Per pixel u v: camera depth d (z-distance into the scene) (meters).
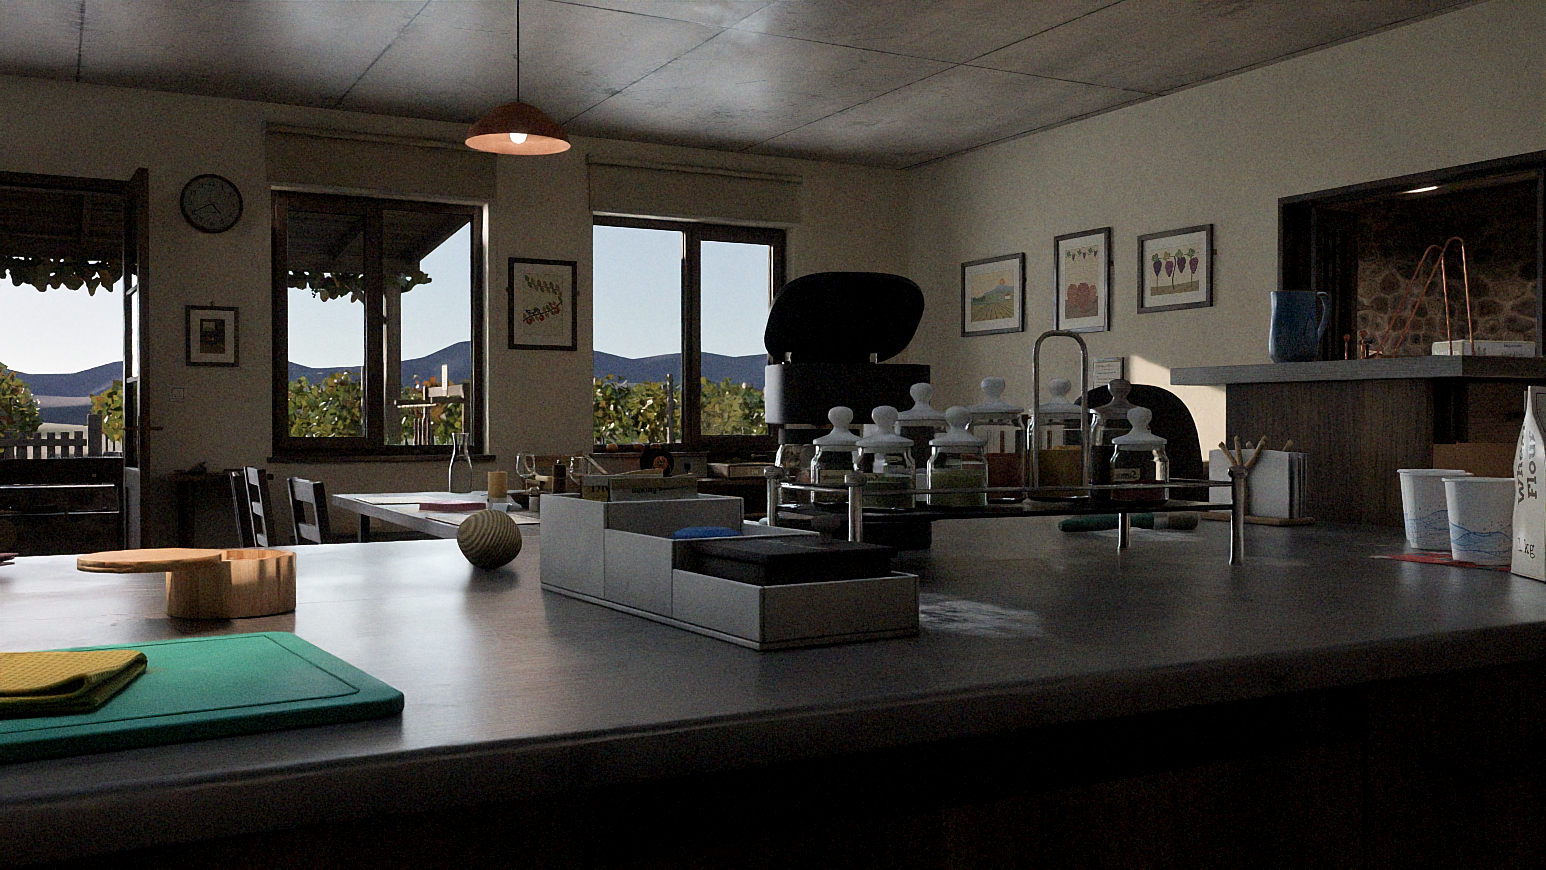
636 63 6.465
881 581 0.957
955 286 8.759
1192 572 1.385
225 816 0.592
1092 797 0.854
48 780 0.581
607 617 1.065
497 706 0.733
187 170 7.080
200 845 0.605
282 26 5.862
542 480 7.346
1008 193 8.269
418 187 7.634
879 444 1.303
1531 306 10.292
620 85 6.889
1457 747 1.026
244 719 0.666
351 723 0.691
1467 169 5.580
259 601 1.064
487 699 0.751
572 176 8.089
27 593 1.211
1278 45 6.150
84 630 0.998
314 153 7.364
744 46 6.171
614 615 1.076
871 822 0.775
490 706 0.733
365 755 0.625
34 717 0.660
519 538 1.409
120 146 6.929
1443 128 5.686
